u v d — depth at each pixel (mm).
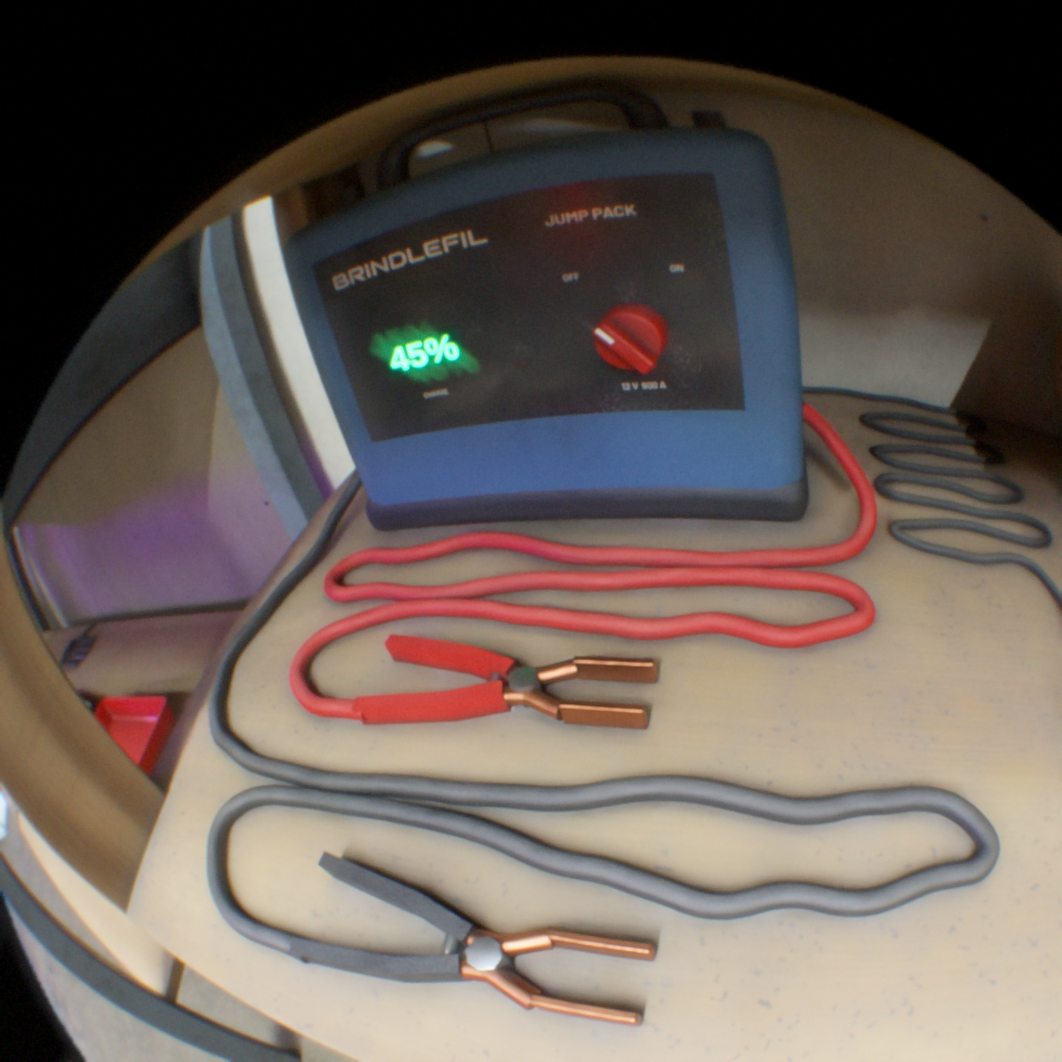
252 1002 201
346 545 403
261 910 231
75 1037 452
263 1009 199
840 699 257
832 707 256
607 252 225
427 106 140
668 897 207
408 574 364
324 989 206
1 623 131
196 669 699
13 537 759
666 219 204
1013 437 387
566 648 301
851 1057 164
